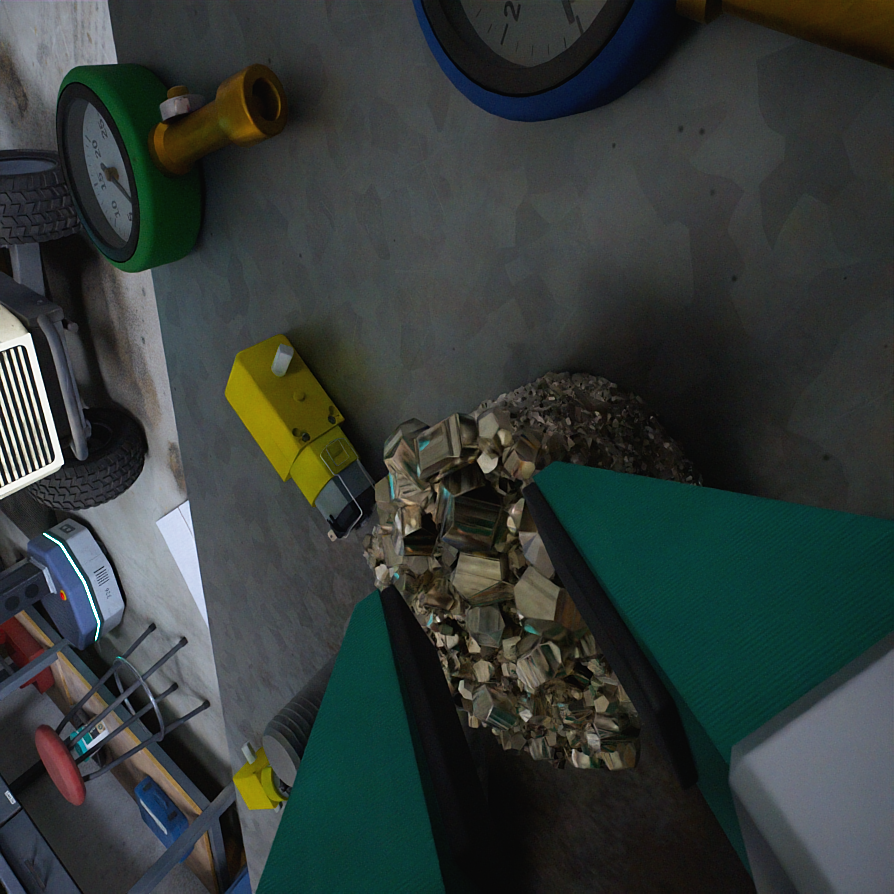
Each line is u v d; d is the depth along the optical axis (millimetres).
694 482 138
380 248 185
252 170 207
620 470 121
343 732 66
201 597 2593
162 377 2170
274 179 202
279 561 284
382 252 185
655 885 205
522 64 123
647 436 137
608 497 70
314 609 280
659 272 138
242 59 193
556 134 142
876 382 120
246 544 298
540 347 163
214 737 3096
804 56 110
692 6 103
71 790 2515
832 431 128
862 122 109
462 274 170
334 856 56
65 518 3351
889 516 127
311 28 173
